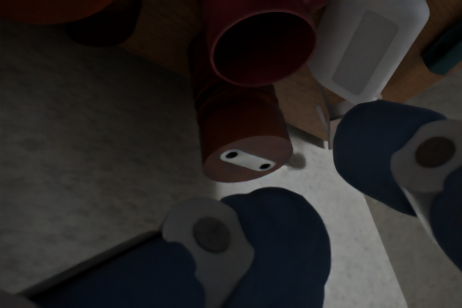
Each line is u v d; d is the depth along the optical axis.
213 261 0.060
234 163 0.333
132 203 0.313
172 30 0.378
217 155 0.315
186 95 0.450
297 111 0.547
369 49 0.384
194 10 0.366
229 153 0.326
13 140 0.268
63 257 0.251
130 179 0.324
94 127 0.326
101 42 0.316
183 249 0.059
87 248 0.265
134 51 0.385
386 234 0.636
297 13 0.266
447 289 0.556
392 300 0.553
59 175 0.279
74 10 0.180
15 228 0.239
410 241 0.610
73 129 0.309
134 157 0.340
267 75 0.321
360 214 0.632
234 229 0.068
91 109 0.334
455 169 0.060
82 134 0.313
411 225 0.618
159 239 0.060
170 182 0.356
